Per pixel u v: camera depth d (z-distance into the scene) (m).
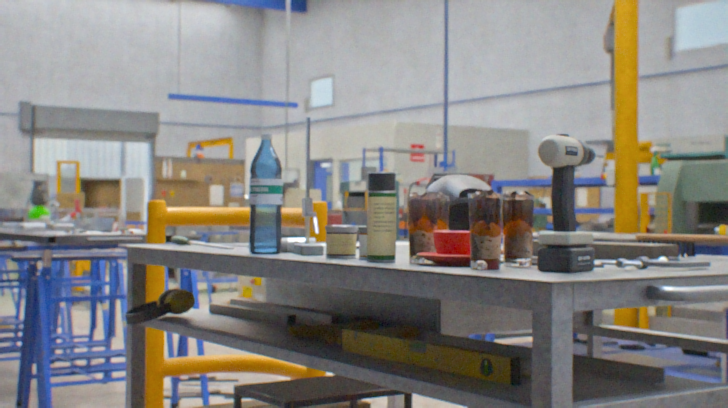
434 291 2.004
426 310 2.828
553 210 1.978
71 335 6.452
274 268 2.539
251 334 2.788
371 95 23.880
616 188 8.358
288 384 3.067
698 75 16.245
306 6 26.368
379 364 2.254
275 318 3.063
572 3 18.560
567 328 1.755
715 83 15.977
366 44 24.087
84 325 9.262
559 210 1.971
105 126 25.515
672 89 16.665
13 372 6.559
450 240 2.141
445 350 2.158
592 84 18.034
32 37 24.889
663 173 8.396
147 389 4.346
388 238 2.295
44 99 25.030
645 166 15.405
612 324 8.555
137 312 3.253
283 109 27.330
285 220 4.379
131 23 26.277
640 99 17.215
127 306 3.355
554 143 1.934
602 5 17.956
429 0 22.094
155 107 26.608
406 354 2.269
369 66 23.968
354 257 2.482
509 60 19.940
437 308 2.788
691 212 7.946
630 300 1.842
